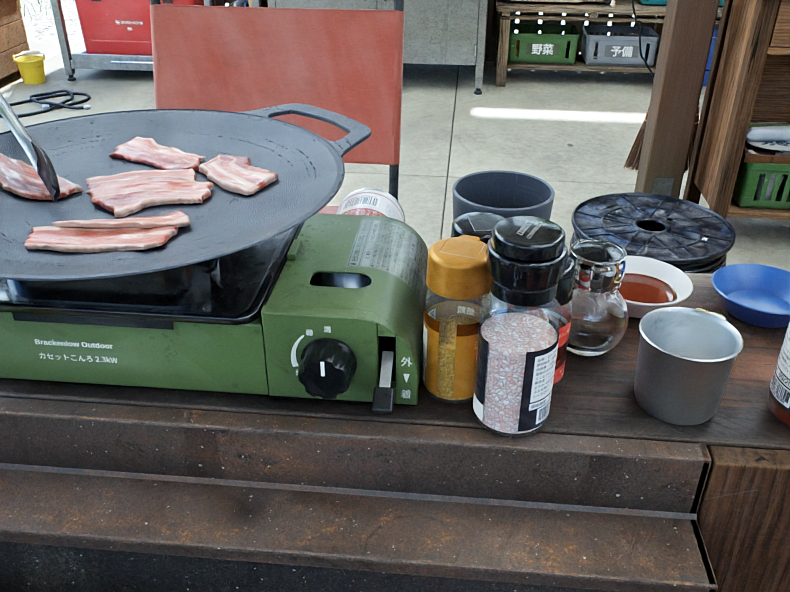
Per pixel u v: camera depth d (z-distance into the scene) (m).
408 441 0.552
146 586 0.566
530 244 0.480
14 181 0.621
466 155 3.111
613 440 0.553
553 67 3.969
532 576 0.521
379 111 1.649
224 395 0.593
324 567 0.536
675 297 0.705
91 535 0.544
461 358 0.562
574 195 2.766
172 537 0.542
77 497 0.575
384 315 0.553
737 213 2.341
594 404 0.587
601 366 0.630
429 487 0.572
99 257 0.513
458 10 3.669
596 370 0.625
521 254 0.482
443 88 3.956
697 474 0.542
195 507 0.567
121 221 0.556
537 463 0.551
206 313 0.550
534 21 4.311
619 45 3.930
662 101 2.345
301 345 0.555
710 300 0.722
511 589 0.531
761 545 0.571
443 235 2.477
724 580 0.593
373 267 0.605
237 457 0.575
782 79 2.420
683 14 2.216
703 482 0.546
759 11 2.049
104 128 0.719
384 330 0.542
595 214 2.023
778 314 0.656
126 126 0.725
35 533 0.546
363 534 0.546
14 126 0.684
